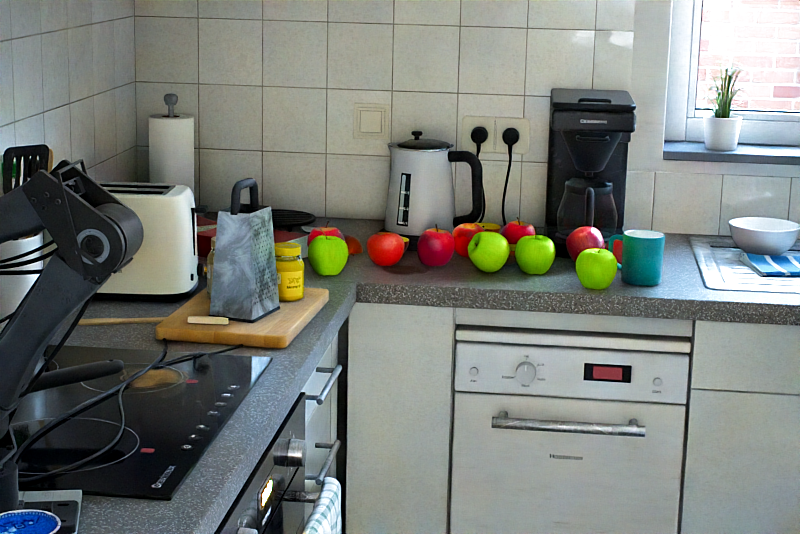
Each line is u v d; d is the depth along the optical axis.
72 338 2.414
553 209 3.216
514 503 2.921
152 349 2.362
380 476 2.961
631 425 2.804
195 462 1.858
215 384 2.172
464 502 2.934
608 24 3.275
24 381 1.601
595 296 2.785
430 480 2.950
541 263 2.914
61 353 2.308
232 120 3.427
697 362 2.830
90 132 3.136
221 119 3.430
